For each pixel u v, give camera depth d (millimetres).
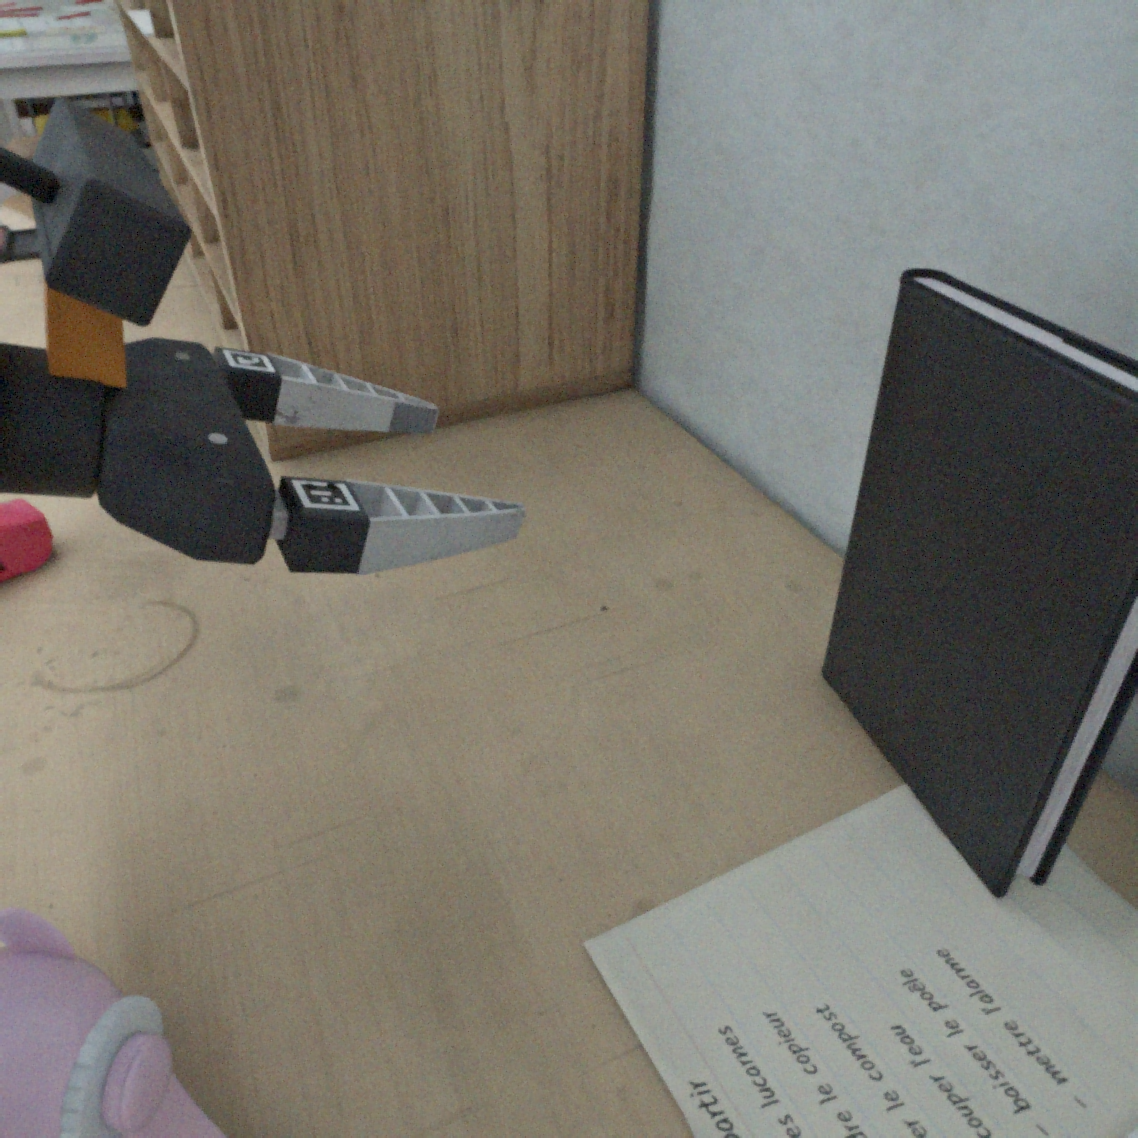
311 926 373
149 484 279
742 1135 308
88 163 230
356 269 630
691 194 649
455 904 380
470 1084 322
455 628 525
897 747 429
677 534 602
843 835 407
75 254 224
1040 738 334
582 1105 317
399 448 699
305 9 536
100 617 535
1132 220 368
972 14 410
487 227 654
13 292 985
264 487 280
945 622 377
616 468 673
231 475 277
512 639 517
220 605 544
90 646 514
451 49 581
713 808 420
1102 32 361
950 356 346
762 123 559
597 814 418
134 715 470
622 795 426
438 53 579
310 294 626
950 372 347
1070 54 374
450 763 443
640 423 731
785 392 607
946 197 448
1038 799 342
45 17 2780
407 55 572
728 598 547
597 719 466
